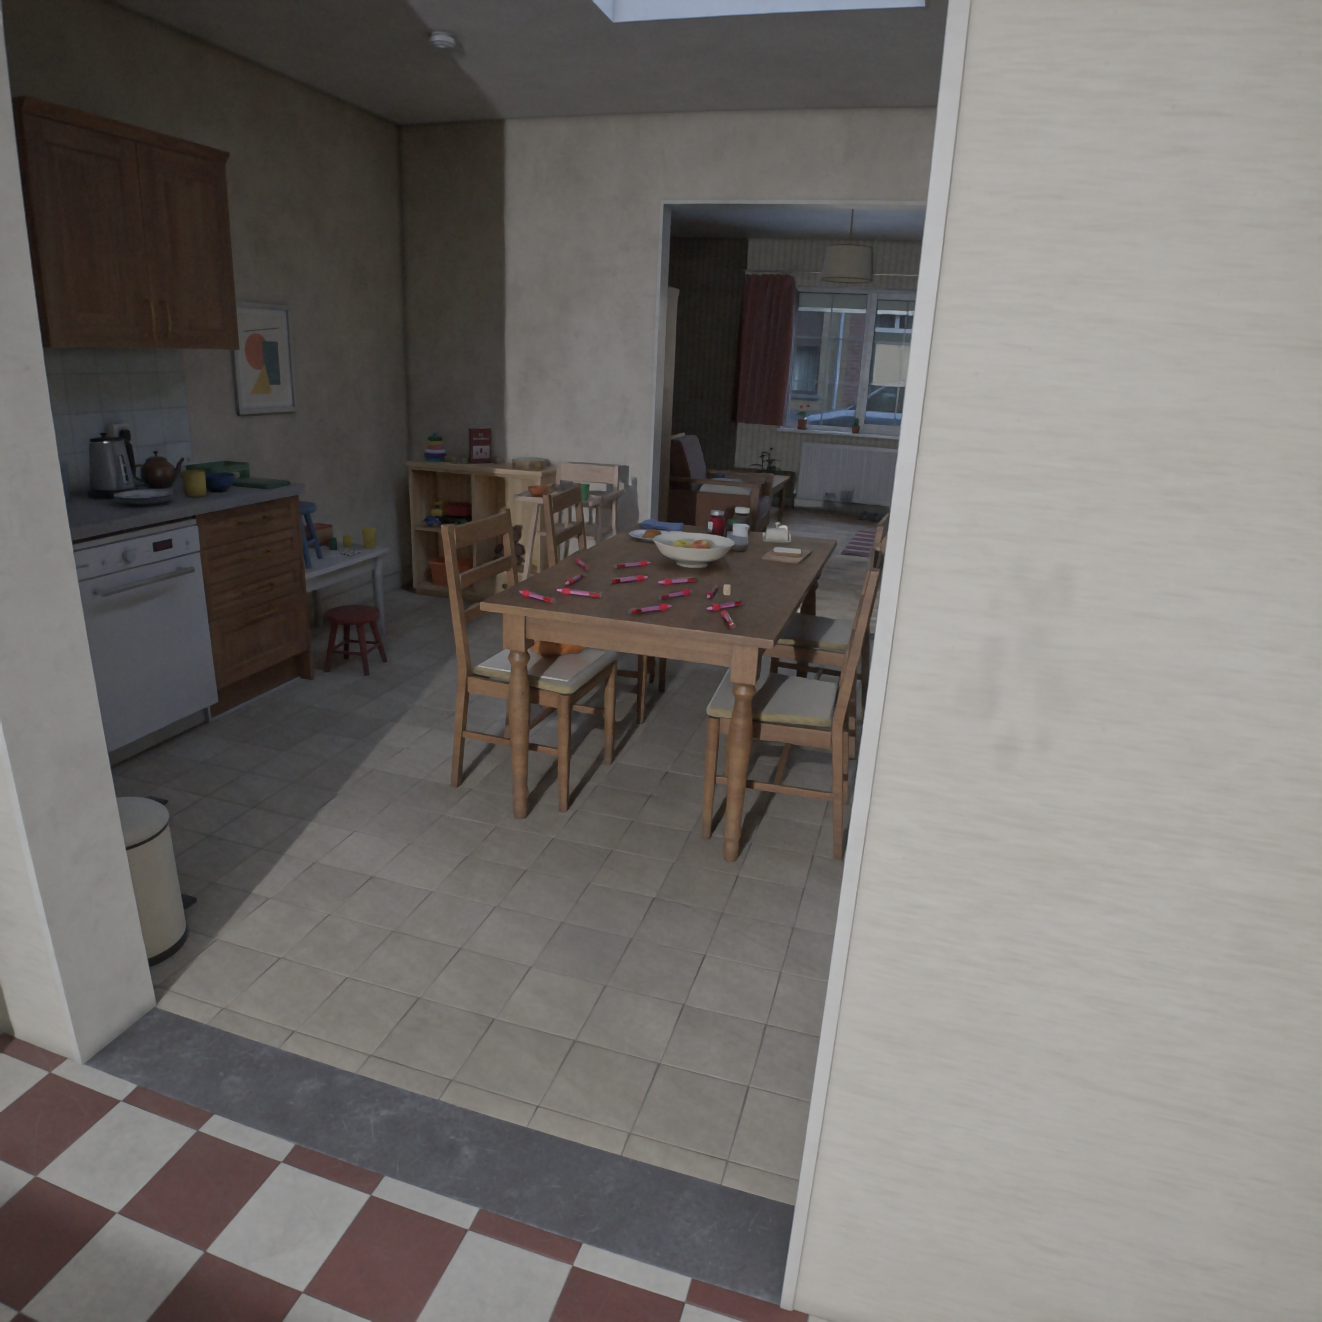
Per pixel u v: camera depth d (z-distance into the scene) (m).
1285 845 0.965
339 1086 1.817
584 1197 1.599
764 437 9.504
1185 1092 1.090
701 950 2.314
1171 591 0.924
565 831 2.868
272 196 4.126
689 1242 1.521
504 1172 1.642
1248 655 0.919
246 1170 1.608
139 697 3.102
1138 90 0.799
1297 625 0.896
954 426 0.940
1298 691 0.914
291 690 3.923
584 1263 1.475
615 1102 1.818
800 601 2.859
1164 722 0.966
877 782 1.089
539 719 3.186
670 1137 1.738
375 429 5.203
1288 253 0.802
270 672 3.869
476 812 2.959
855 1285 1.355
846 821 3.013
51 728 1.658
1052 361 0.893
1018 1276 1.256
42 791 1.655
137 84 3.330
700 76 3.914
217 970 2.137
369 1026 1.990
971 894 1.097
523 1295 1.415
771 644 2.411
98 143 2.883
